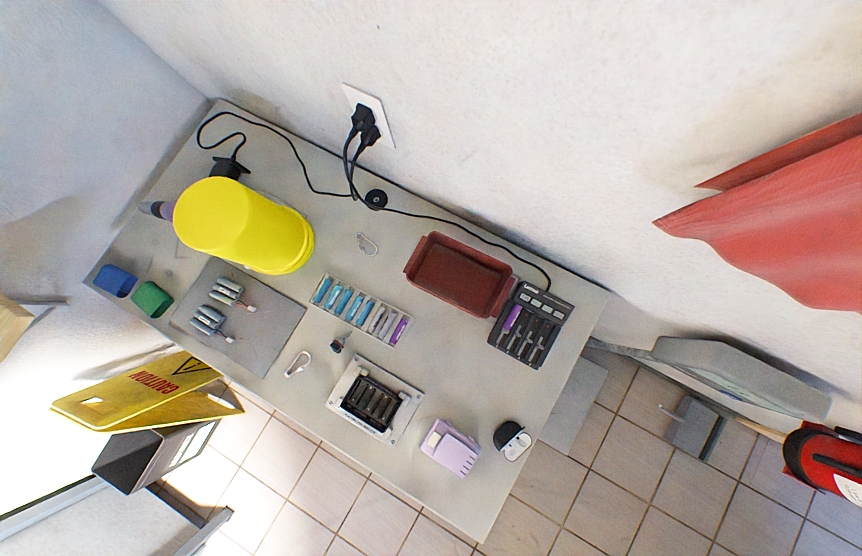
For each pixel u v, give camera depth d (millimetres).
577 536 1183
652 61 186
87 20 566
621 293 588
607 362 1281
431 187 579
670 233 249
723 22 153
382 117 415
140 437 1191
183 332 632
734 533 1151
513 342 572
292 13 316
